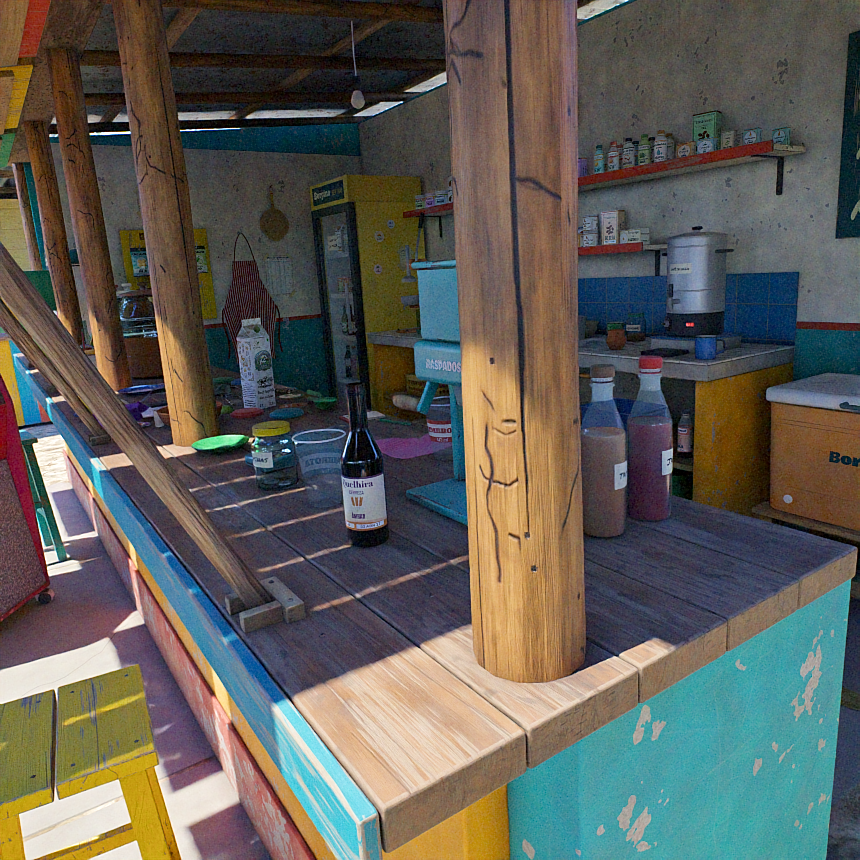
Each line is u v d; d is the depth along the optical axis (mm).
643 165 2984
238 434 1702
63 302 3404
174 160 1484
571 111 533
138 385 2661
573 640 626
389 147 5086
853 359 2630
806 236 2697
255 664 678
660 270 3294
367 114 5668
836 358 2682
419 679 637
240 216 4994
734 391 2616
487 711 585
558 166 529
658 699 712
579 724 596
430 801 510
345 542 974
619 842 713
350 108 5332
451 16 525
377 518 942
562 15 510
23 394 6576
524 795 745
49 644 2518
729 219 2954
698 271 2706
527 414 564
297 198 5214
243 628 739
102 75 3582
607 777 682
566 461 585
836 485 2287
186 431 1598
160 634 2324
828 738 970
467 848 758
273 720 614
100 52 3036
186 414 1588
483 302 555
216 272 4960
